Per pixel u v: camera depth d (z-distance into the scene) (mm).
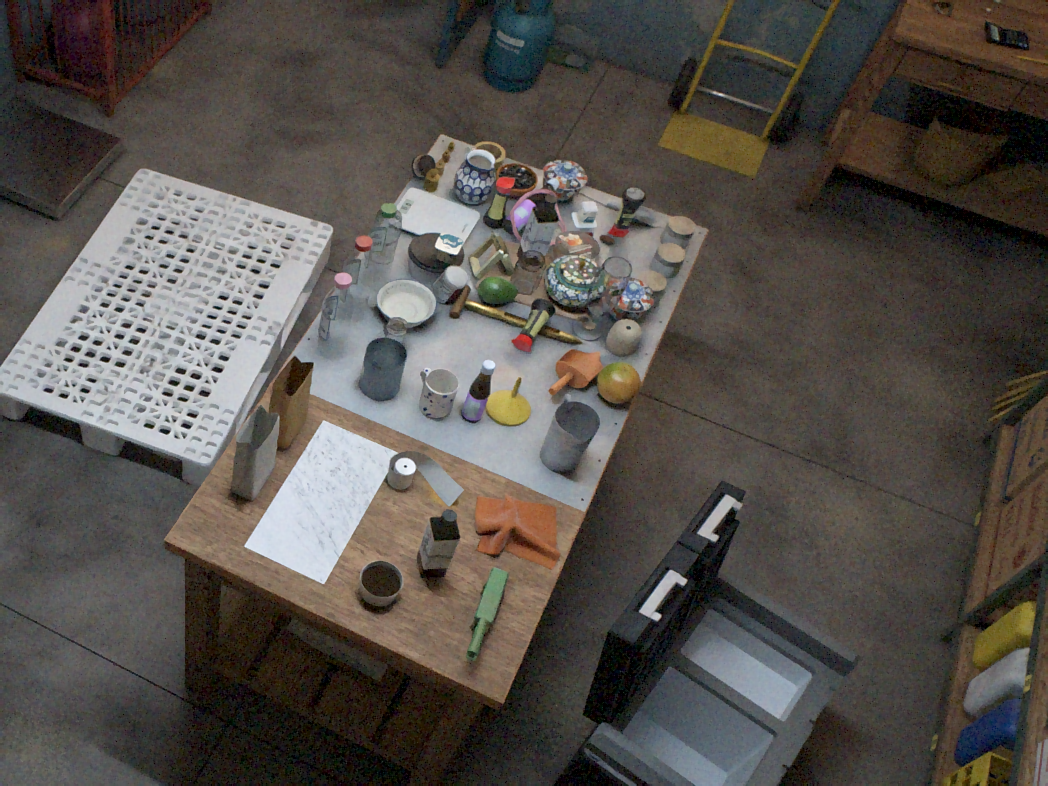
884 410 3804
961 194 4157
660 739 3062
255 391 3748
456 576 2418
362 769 3048
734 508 2628
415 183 3117
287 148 4469
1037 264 4221
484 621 2292
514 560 2445
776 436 3728
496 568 2368
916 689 3228
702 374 3871
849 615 3358
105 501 3509
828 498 3594
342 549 2447
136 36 4479
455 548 2311
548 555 2443
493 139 4536
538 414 2673
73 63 4526
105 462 3592
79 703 3132
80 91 4513
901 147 4299
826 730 3150
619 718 2766
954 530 3539
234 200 4104
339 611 2363
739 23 4450
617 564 3434
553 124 4600
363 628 2342
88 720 3105
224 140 4486
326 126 4552
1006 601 3084
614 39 4747
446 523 2249
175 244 3951
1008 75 3618
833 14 4258
